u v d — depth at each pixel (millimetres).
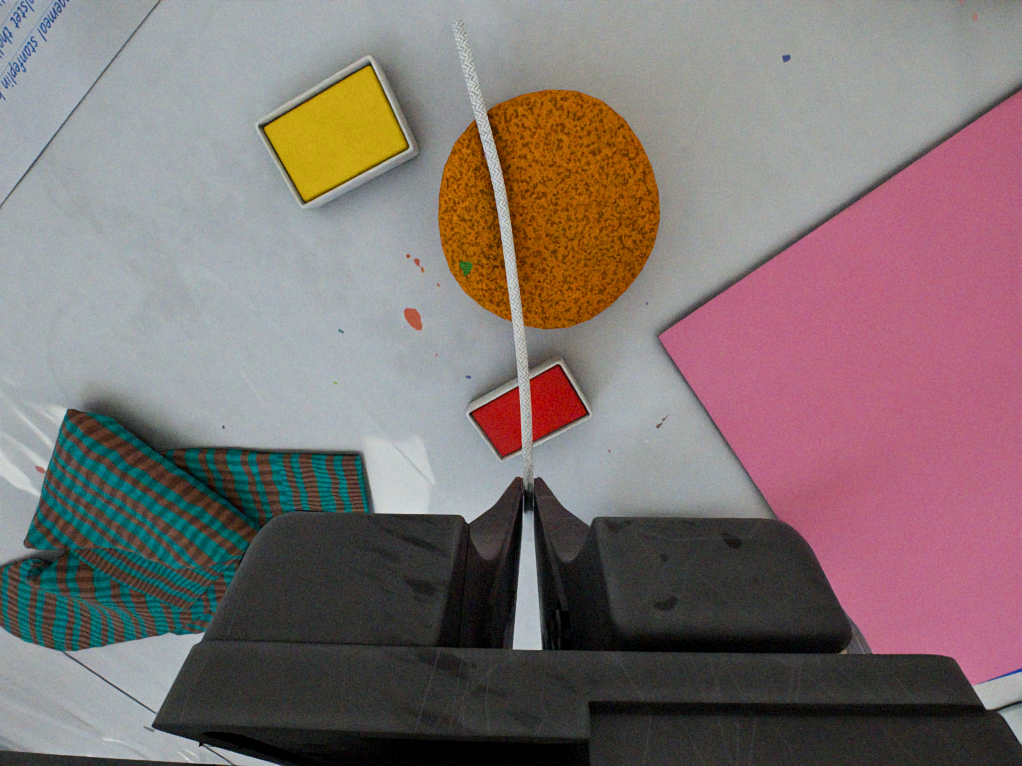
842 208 146
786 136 138
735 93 135
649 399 178
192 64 136
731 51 130
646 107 137
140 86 139
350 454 192
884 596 214
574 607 54
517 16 129
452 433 188
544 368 164
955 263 149
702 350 165
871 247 148
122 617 233
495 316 166
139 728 294
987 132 133
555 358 167
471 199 125
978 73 129
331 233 156
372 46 133
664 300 161
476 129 118
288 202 152
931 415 173
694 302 161
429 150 144
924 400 171
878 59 129
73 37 133
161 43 134
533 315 139
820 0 124
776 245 152
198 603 227
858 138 137
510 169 122
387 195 150
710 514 201
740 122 138
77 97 140
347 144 137
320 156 139
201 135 144
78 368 182
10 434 197
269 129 136
